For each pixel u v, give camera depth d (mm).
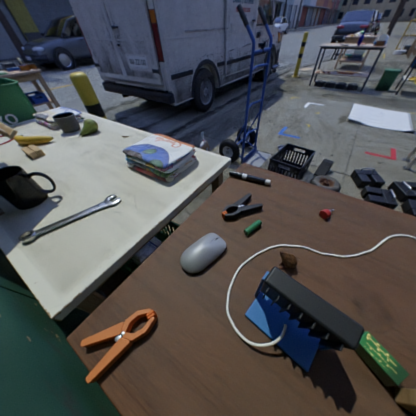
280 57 7738
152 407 227
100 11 2147
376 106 3161
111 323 293
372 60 6557
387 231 404
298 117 2901
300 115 2960
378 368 231
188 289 328
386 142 2245
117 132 825
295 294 210
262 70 4312
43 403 202
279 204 473
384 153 2065
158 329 286
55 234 424
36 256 384
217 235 394
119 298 320
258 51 1335
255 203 478
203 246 354
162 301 315
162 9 1887
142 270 355
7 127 433
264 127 2663
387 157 2002
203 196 1634
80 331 287
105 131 837
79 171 608
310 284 328
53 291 332
